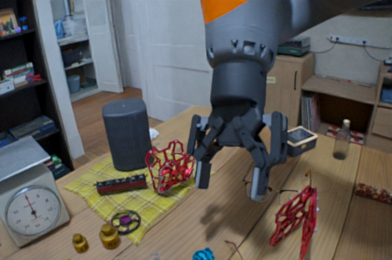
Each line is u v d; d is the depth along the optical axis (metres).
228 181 0.553
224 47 0.307
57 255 0.412
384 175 0.471
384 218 0.372
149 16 2.229
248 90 0.299
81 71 4.529
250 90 0.299
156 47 2.312
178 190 0.543
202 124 0.369
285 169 0.560
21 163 0.408
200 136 0.374
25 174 0.431
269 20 0.298
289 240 0.385
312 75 1.955
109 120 0.568
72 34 3.705
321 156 0.582
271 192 0.500
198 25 1.901
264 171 0.282
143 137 0.599
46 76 1.515
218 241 0.411
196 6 1.837
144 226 0.459
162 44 2.253
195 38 1.973
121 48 3.737
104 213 0.501
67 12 4.041
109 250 0.418
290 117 1.860
